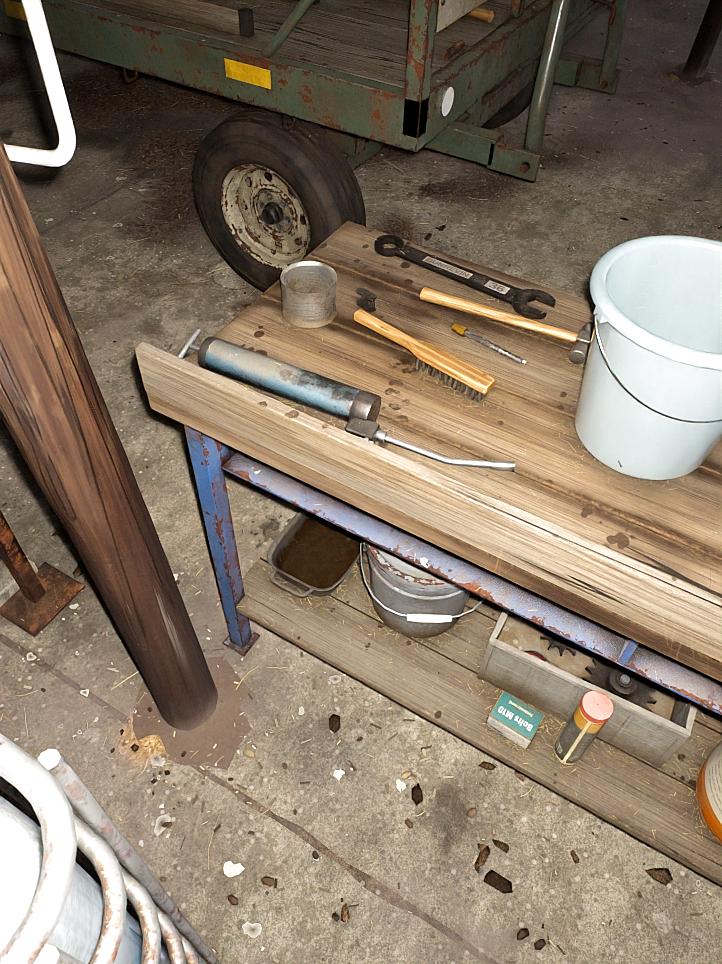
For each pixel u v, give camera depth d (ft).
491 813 5.280
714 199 11.185
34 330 2.758
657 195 11.225
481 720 5.045
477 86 7.044
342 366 4.141
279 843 5.118
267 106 6.951
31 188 10.930
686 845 4.551
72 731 5.600
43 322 2.778
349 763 5.483
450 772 5.464
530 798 5.355
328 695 5.837
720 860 4.499
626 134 12.586
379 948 4.723
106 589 4.140
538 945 4.741
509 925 4.824
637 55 14.995
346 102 6.496
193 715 5.474
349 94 6.430
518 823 5.240
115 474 3.546
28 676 5.884
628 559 2.952
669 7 17.009
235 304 9.175
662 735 4.581
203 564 6.624
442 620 4.855
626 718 4.652
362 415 3.691
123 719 5.686
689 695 3.593
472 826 5.220
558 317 4.483
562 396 4.020
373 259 4.851
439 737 5.635
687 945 4.773
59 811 1.661
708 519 3.478
